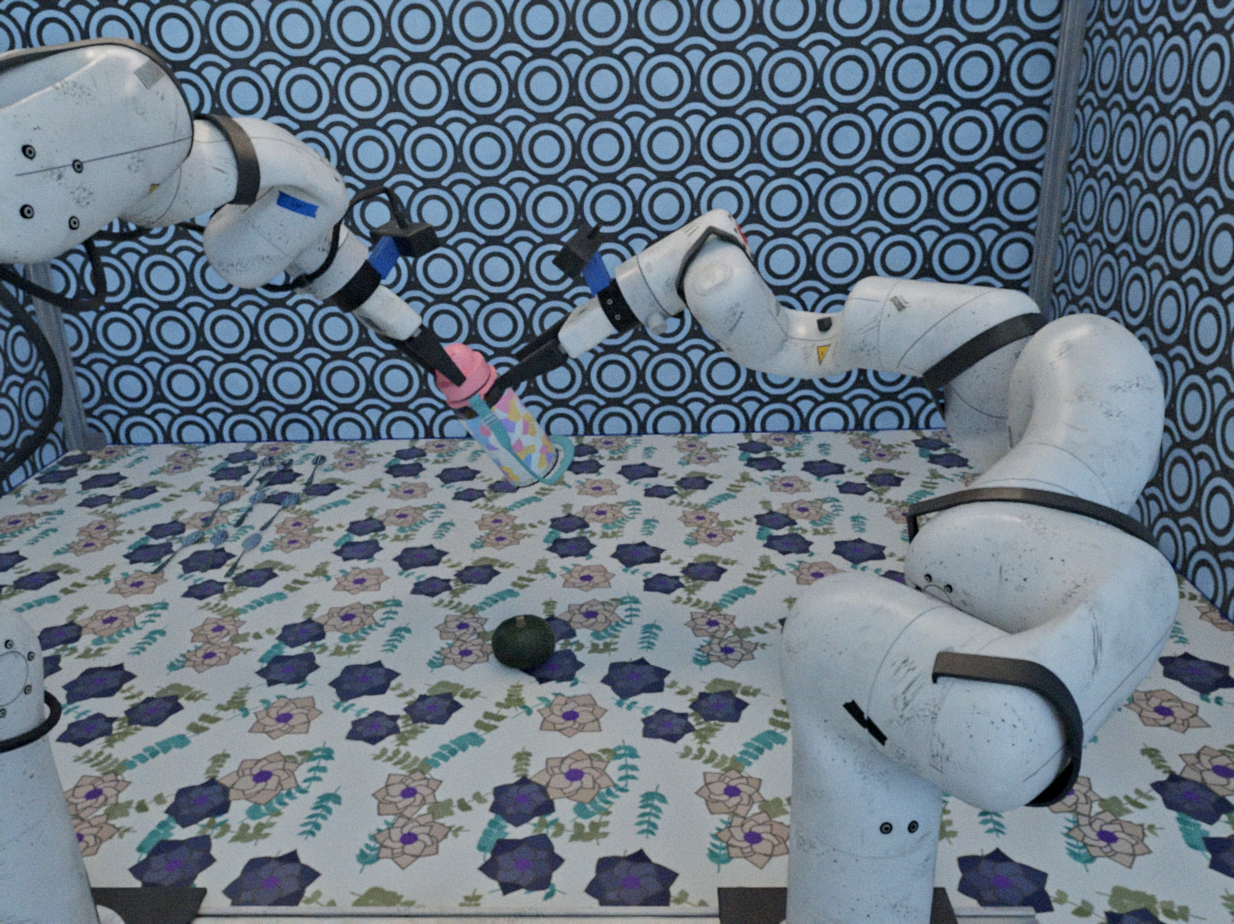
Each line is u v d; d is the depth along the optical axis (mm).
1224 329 1202
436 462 1769
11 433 1714
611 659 1168
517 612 1275
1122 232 1457
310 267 1007
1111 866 849
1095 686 546
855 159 1675
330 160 1702
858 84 1632
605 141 1677
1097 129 1532
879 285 909
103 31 1640
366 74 1651
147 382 1858
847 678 581
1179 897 816
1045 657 532
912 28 1599
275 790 974
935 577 644
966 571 626
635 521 1516
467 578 1365
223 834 920
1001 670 526
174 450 1869
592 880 854
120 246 1767
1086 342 727
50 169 574
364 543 1476
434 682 1136
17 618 652
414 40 1629
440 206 1724
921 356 880
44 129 574
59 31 1642
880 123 1653
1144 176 1389
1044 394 729
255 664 1183
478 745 1028
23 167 559
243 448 1867
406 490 1656
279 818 937
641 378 1825
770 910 784
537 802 946
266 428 1884
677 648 1186
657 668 1148
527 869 868
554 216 1724
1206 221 1236
